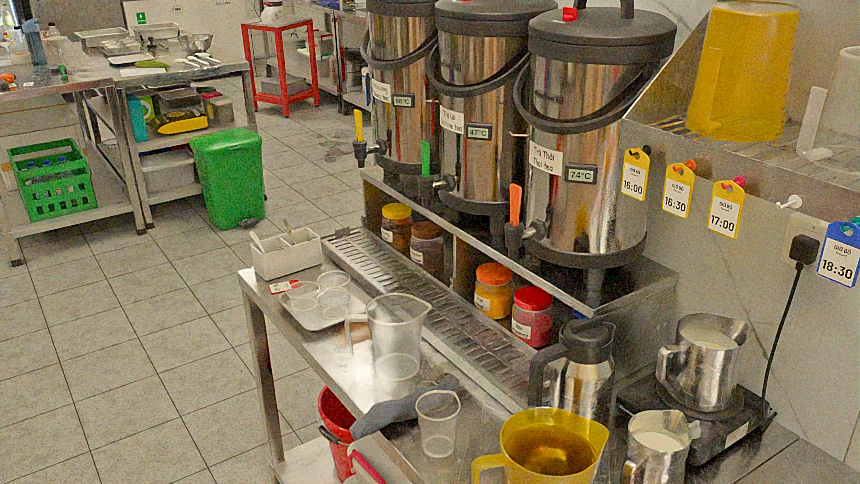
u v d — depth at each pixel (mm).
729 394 1211
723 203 946
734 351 1165
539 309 1445
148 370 2759
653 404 1246
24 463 2323
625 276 1357
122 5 6198
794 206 884
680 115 1133
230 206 3821
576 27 1119
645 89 1087
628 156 1063
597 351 1120
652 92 1096
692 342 1179
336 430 1841
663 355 1187
